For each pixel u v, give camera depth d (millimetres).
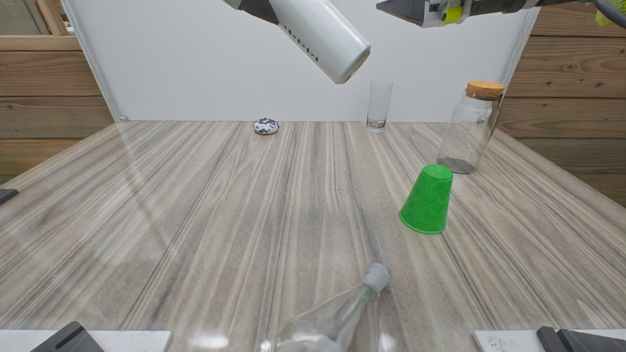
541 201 519
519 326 309
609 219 474
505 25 732
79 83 886
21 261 382
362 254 401
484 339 287
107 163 634
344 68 313
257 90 833
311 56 330
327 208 495
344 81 335
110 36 742
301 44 325
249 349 286
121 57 774
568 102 964
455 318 317
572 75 905
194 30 735
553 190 552
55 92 901
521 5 251
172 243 416
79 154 674
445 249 410
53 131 985
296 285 354
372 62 787
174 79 812
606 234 441
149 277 362
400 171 614
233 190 542
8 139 1004
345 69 313
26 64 849
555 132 1031
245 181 572
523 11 712
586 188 560
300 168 622
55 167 616
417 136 792
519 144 750
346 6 705
